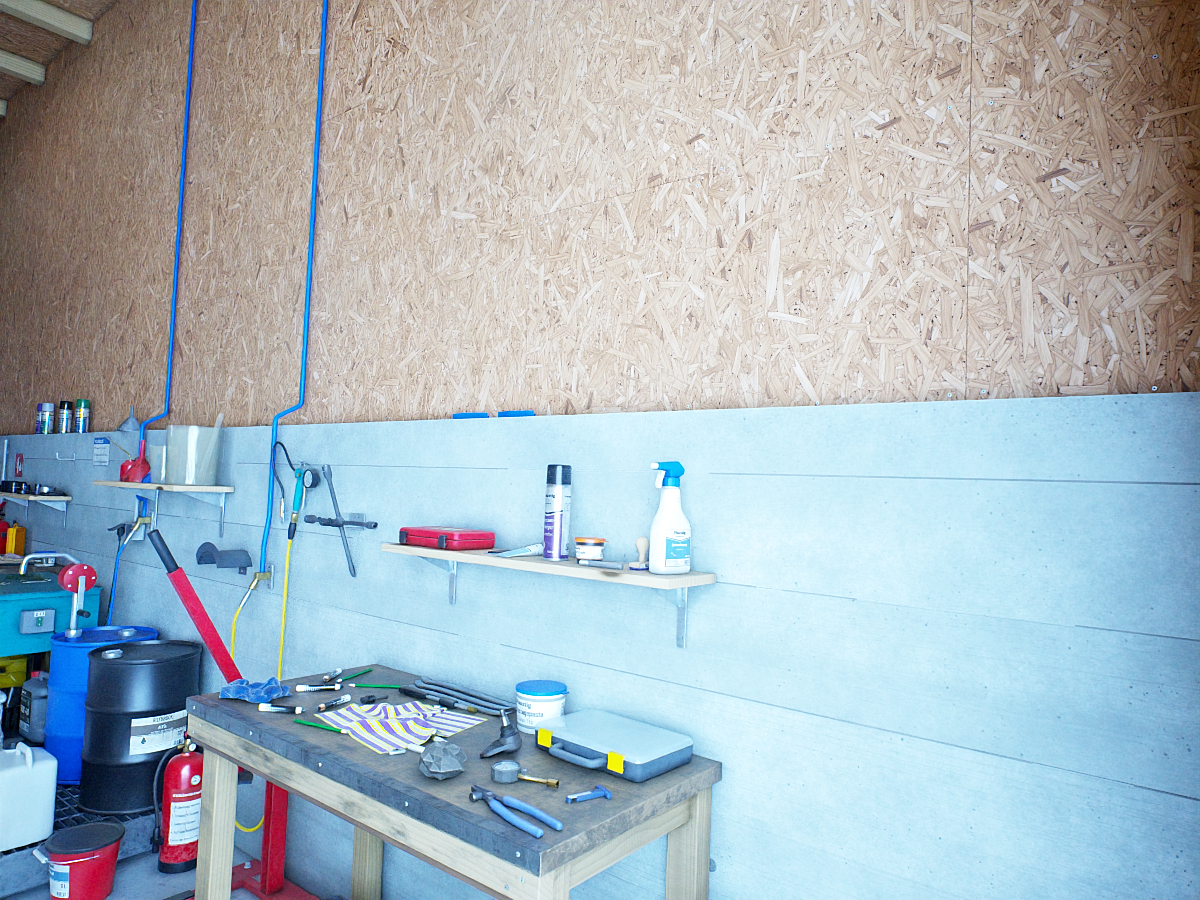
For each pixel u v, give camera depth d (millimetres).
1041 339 1492
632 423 1964
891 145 1698
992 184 1565
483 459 2297
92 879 2570
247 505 3145
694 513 1833
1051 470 1381
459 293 2564
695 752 1791
